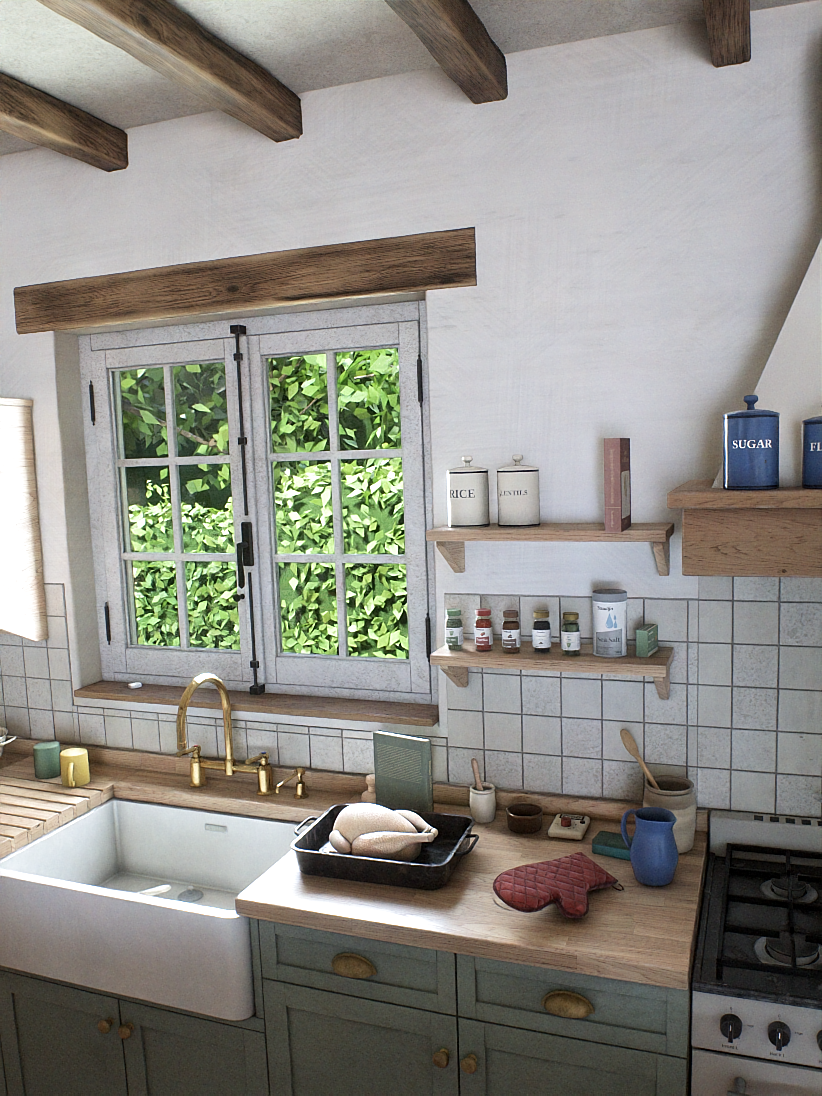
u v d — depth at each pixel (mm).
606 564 2227
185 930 1977
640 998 1672
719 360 2078
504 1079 1792
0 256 2775
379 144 2304
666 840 1906
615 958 1651
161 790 2587
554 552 2269
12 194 2732
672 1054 1654
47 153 2669
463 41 1860
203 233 2513
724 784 2176
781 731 2120
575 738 2295
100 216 2627
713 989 1602
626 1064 1689
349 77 2274
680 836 2058
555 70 2129
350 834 2055
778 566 1618
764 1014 1584
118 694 2765
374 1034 1888
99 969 2085
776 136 1979
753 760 2146
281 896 1935
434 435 2344
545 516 2266
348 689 2634
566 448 2228
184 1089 2094
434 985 1823
